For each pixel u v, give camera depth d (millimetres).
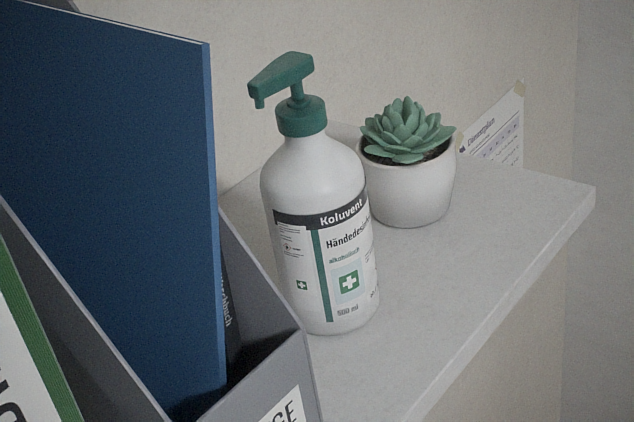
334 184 552
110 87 425
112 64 418
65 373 468
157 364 487
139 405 421
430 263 679
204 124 390
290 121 538
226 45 752
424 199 694
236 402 439
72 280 517
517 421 1704
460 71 1109
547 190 741
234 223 758
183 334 460
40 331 321
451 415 1415
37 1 455
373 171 688
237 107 786
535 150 1387
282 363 461
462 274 663
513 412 1668
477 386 1473
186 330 457
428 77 1048
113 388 431
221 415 432
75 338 427
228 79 766
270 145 840
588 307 1707
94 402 463
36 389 326
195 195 412
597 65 1403
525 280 661
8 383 314
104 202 465
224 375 455
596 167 1513
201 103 386
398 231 719
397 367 591
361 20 903
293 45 825
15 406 320
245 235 741
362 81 936
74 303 402
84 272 504
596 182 1531
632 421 1809
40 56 456
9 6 458
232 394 434
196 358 460
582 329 1750
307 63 525
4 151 516
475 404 1490
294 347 465
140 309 479
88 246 491
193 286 439
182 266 439
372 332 622
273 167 563
